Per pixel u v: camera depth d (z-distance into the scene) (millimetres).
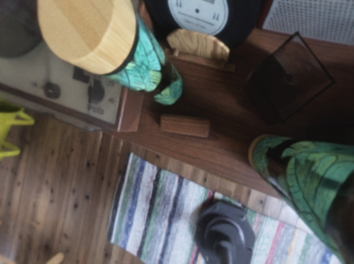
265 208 990
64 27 120
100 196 1252
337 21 228
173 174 1112
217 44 258
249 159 305
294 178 133
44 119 1362
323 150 124
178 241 1111
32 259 1404
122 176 1200
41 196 1379
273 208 980
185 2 236
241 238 913
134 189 1180
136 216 1179
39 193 1383
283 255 968
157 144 354
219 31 261
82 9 116
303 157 135
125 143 1196
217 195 1048
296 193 127
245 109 313
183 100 340
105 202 1242
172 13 262
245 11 217
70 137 1309
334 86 281
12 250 1450
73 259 1314
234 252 867
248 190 1011
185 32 254
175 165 1113
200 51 304
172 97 302
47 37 123
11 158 1444
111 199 1230
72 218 1312
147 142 360
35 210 1394
